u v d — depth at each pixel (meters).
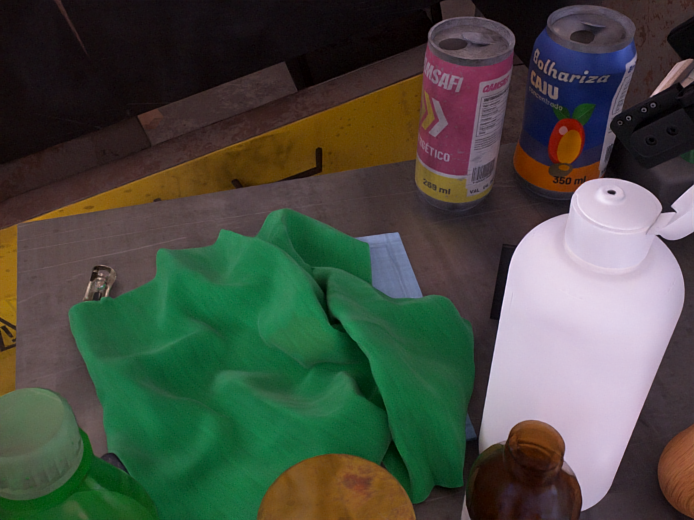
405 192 0.617
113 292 0.540
